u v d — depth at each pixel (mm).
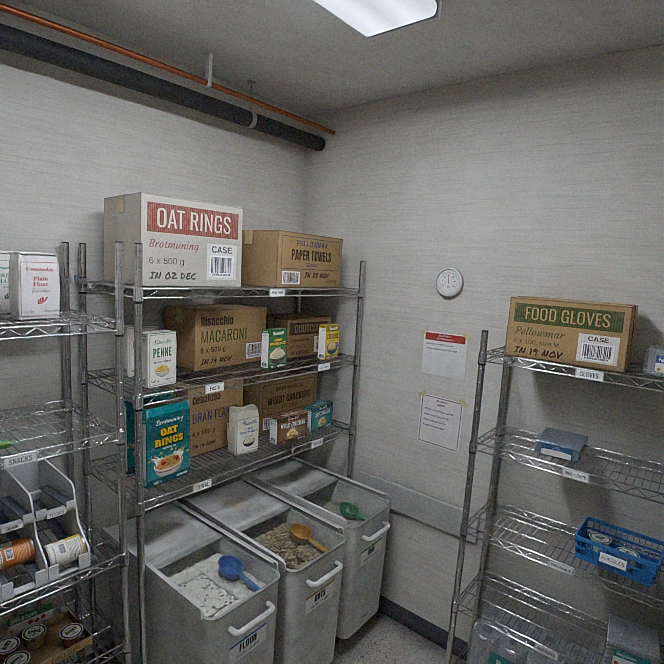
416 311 2204
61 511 1417
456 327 2079
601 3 1318
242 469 2504
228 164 2192
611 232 1661
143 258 1536
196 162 2059
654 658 1435
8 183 1516
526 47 1629
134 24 1608
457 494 2126
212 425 1996
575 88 1700
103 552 1939
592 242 1704
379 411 2378
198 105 1890
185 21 1580
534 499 1900
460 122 2001
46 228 1627
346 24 1557
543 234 1815
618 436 1687
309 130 2558
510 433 1928
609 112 1634
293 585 1719
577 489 1790
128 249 1579
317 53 1789
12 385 1603
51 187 1621
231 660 1525
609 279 1676
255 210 2353
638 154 1587
